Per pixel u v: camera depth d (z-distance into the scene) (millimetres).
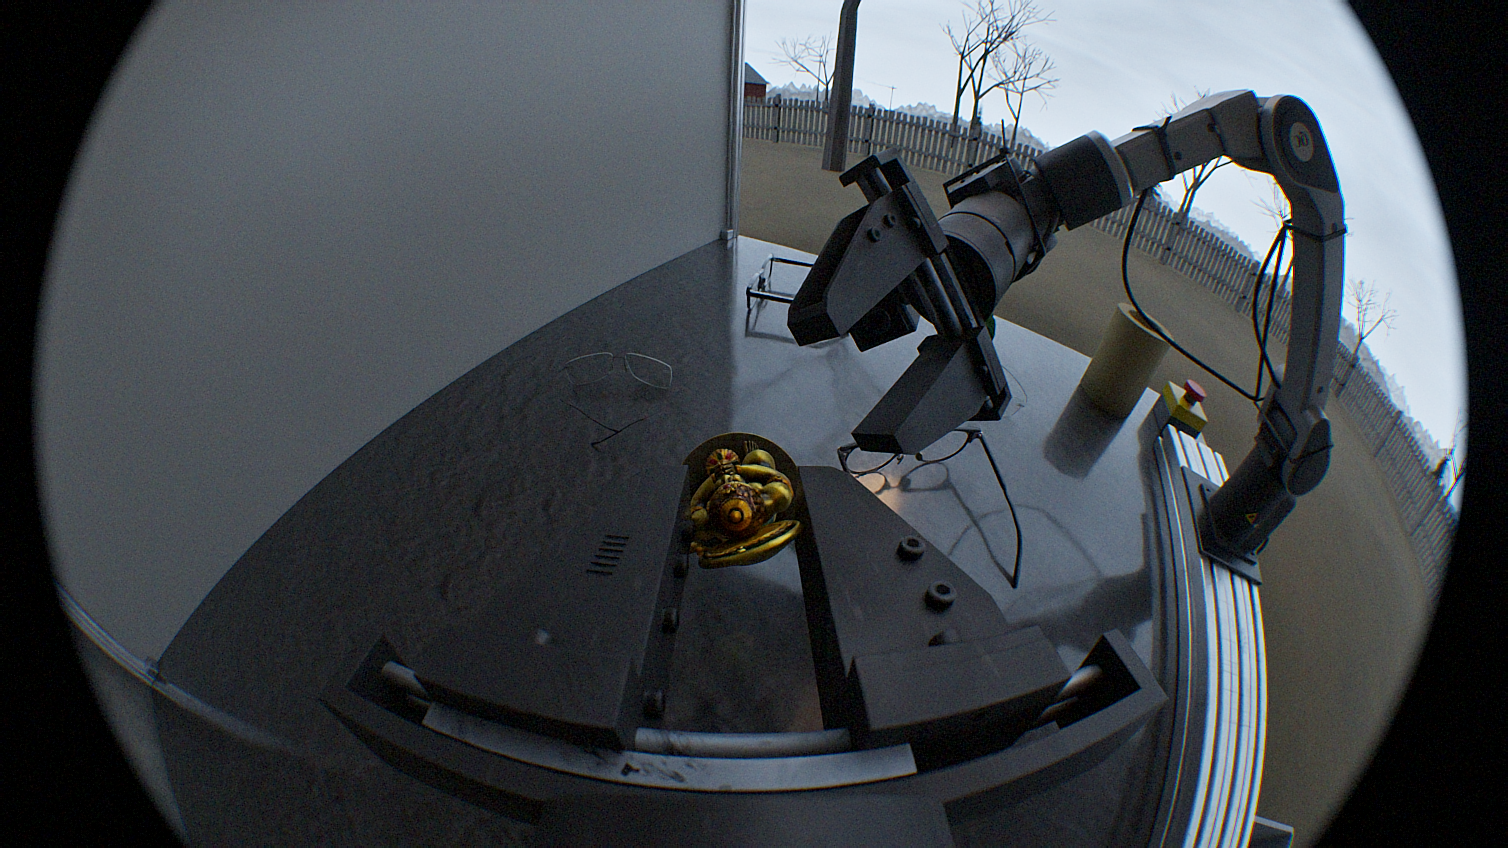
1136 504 317
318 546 238
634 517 96
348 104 188
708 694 215
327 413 288
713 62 553
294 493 261
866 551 85
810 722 202
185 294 105
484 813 129
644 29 418
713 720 202
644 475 115
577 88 397
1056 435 399
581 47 365
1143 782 115
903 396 174
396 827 96
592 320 539
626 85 452
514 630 60
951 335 196
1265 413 185
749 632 248
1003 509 324
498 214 398
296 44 103
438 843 101
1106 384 426
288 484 253
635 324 532
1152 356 361
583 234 521
